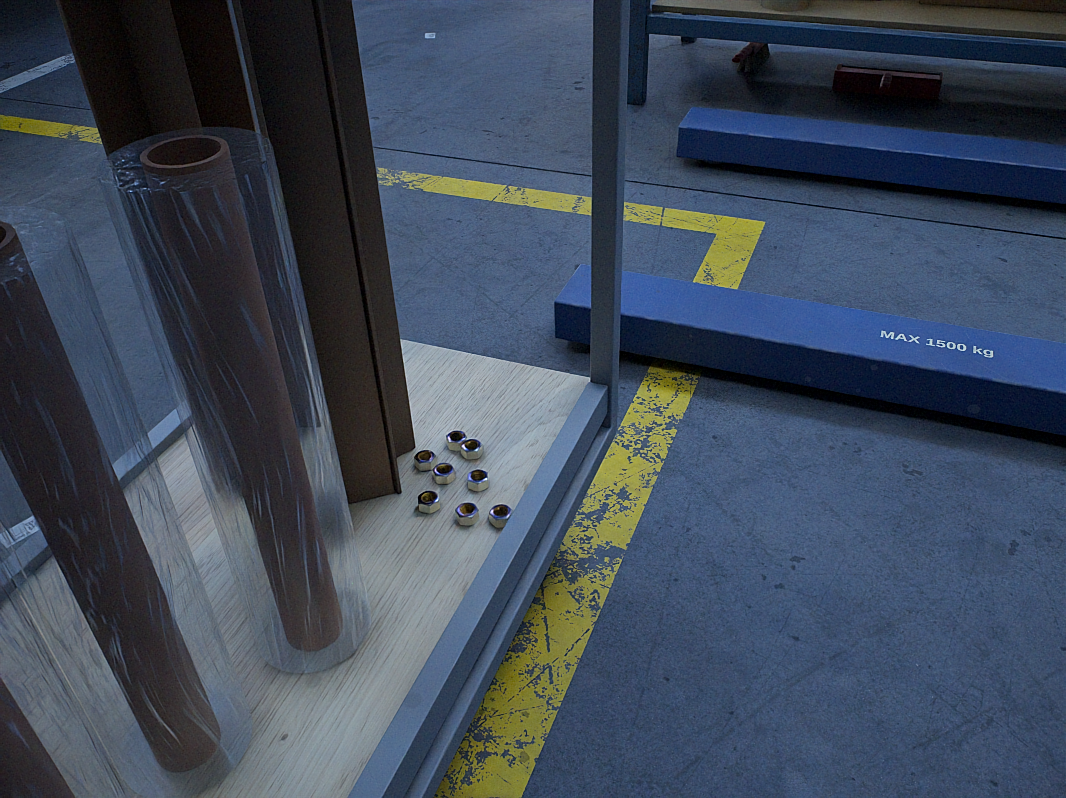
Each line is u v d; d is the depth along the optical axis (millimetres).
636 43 2133
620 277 909
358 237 701
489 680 772
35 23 2963
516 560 788
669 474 1170
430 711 666
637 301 1342
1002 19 1938
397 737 647
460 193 1851
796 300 1331
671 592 1017
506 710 904
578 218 1748
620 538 1083
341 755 650
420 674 688
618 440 1225
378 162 1988
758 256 1611
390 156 2013
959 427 1226
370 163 732
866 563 1042
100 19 636
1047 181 1681
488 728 889
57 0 603
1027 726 874
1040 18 1936
